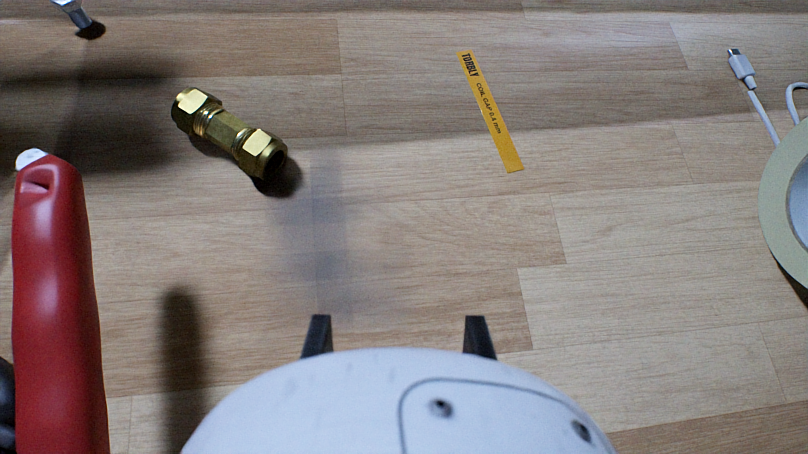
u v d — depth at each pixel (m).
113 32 0.259
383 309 0.222
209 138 0.231
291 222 0.231
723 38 0.319
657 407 0.221
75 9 0.244
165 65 0.256
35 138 0.231
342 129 0.255
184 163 0.236
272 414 0.056
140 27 0.263
